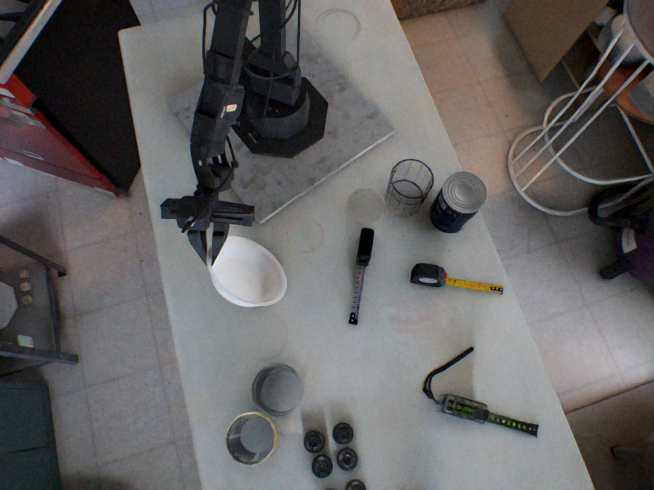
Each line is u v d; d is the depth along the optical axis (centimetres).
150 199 94.9
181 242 92.0
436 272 85.2
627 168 222.8
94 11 149.4
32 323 174.7
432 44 242.7
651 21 123.5
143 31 108.3
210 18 110.1
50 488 163.2
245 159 96.8
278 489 78.6
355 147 98.6
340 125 100.2
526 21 235.0
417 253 92.9
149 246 202.5
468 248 93.6
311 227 93.9
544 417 83.6
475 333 88.1
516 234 209.9
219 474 79.0
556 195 216.8
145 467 174.6
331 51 108.1
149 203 94.9
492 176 218.9
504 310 89.7
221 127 70.2
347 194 96.5
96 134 170.4
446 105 230.8
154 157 97.8
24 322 174.7
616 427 180.3
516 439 82.3
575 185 218.9
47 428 172.2
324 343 86.7
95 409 180.6
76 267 198.5
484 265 92.5
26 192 208.8
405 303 89.6
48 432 172.1
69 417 179.3
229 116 70.9
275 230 93.5
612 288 203.2
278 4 72.8
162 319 192.6
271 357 85.5
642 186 195.9
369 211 95.5
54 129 148.7
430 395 83.3
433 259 92.6
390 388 84.5
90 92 160.0
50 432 173.4
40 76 136.4
